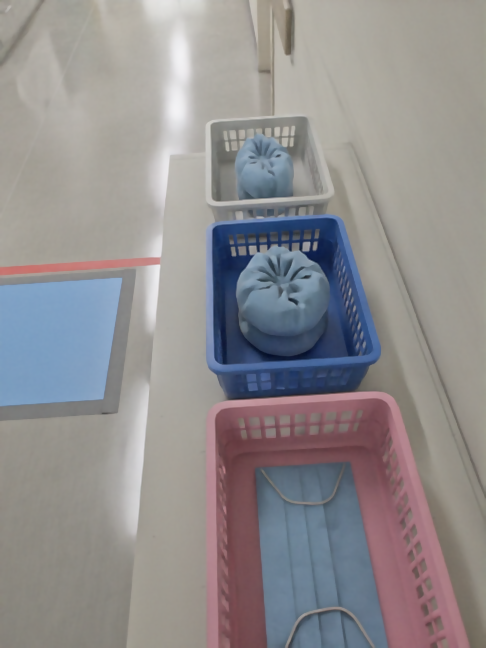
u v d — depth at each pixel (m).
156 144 2.832
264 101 3.121
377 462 0.526
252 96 3.173
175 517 0.502
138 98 3.226
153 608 0.449
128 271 2.132
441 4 0.531
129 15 4.279
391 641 0.423
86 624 1.270
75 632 1.260
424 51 0.585
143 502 0.514
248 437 0.533
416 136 0.627
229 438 0.531
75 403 1.703
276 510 0.494
